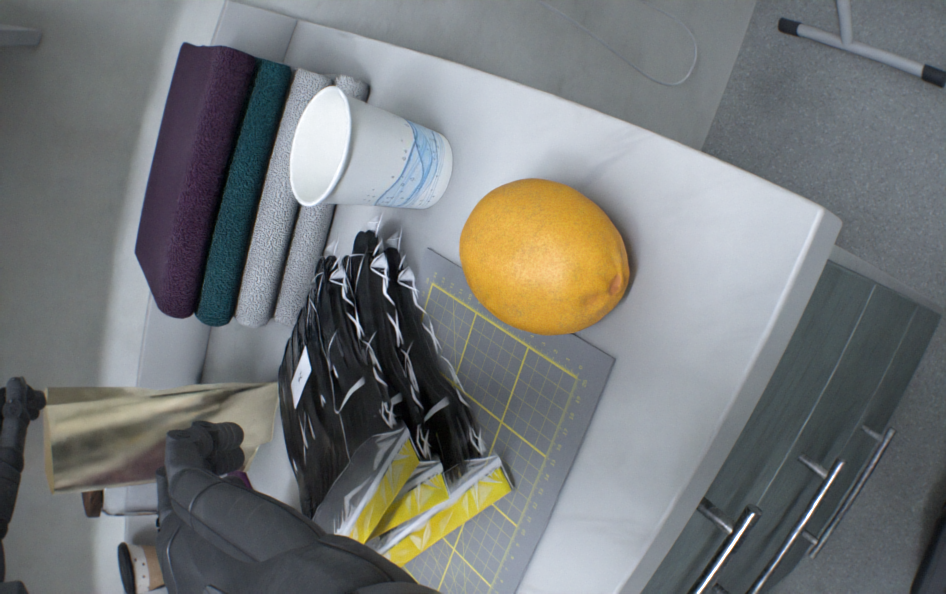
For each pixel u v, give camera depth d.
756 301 0.276
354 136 0.381
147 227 0.566
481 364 0.405
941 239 0.890
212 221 0.498
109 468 0.493
